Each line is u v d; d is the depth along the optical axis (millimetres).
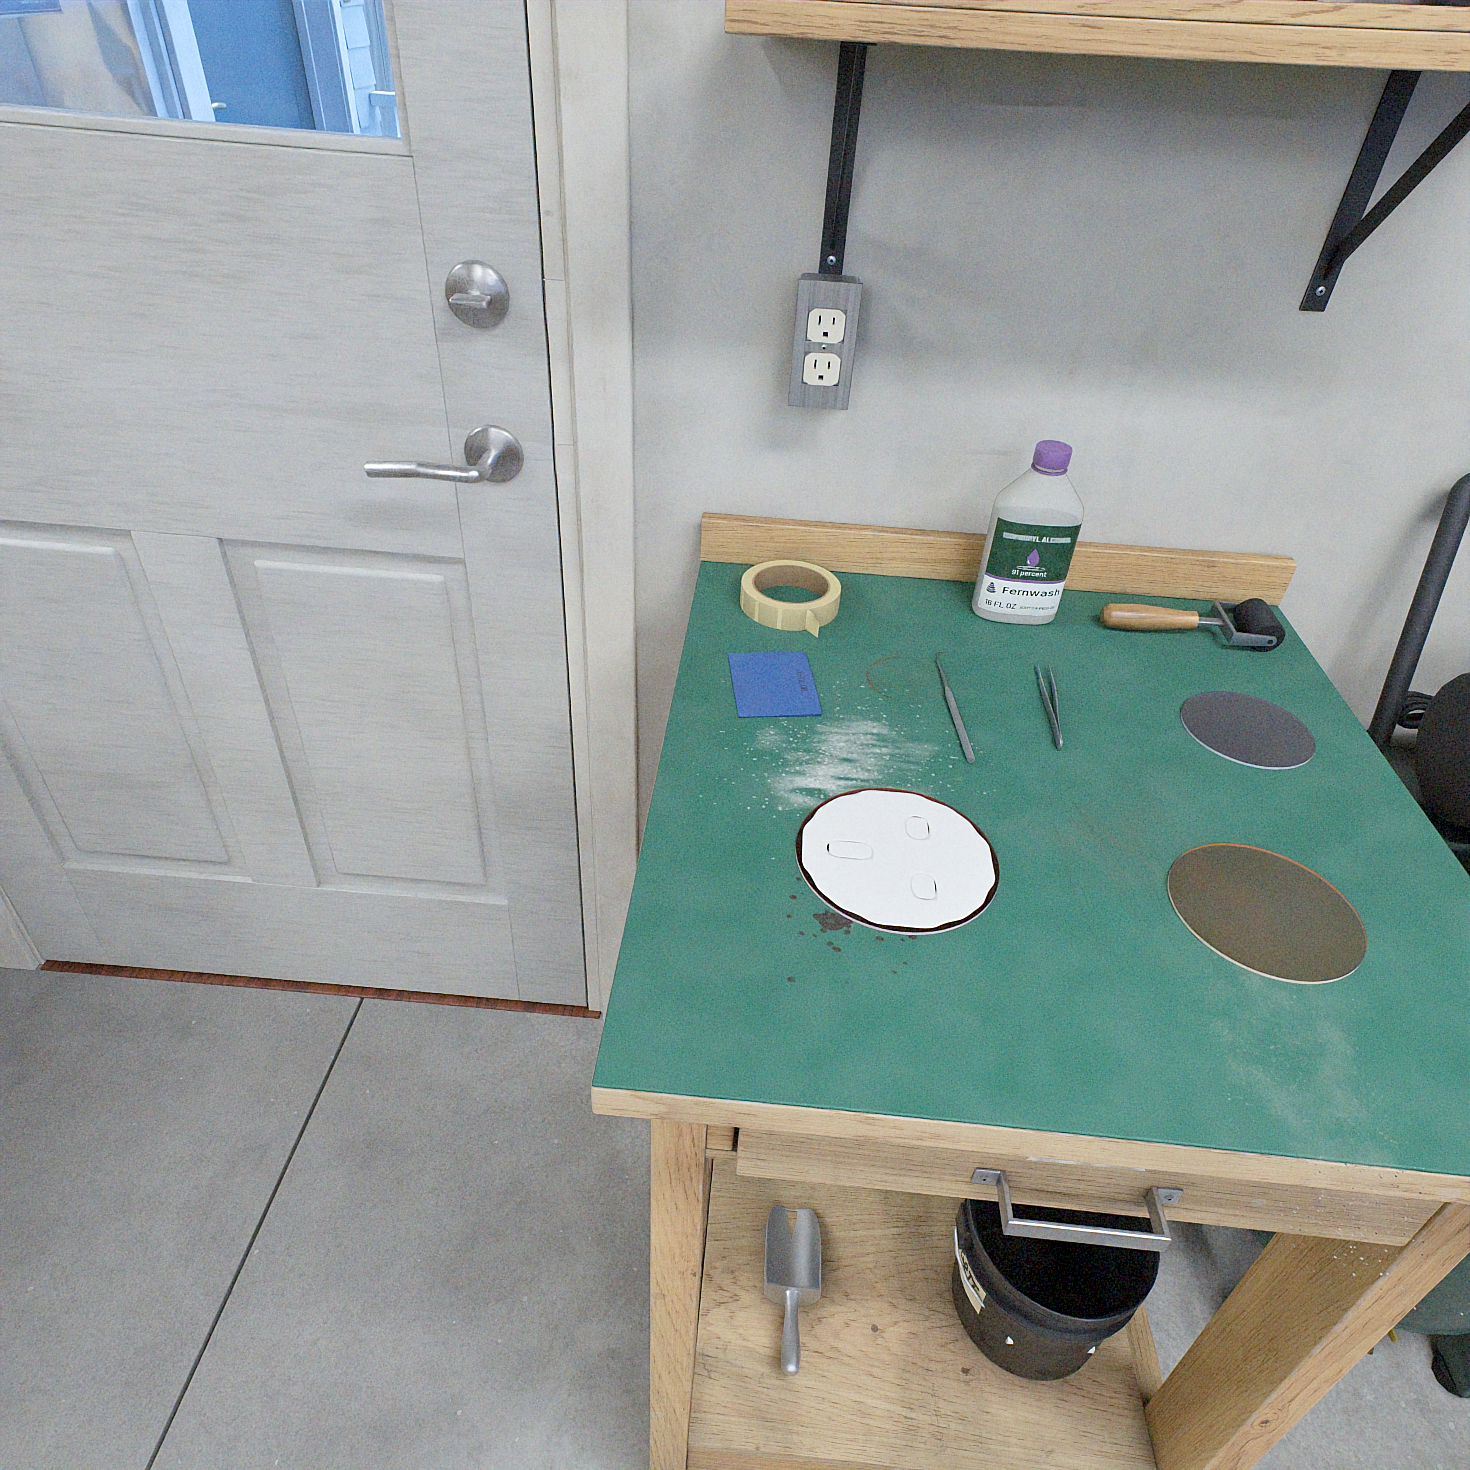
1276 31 634
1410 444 998
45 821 1484
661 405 1028
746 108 867
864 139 874
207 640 1251
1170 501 1050
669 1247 780
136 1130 1455
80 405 1077
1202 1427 966
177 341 1028
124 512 1151
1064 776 831
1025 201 894
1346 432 995
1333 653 1144
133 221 962
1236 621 1027
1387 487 1025
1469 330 933
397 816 1416
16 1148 1427
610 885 1443
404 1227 1363
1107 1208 672
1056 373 980
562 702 1268
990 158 876
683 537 1116
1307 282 917
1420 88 827
